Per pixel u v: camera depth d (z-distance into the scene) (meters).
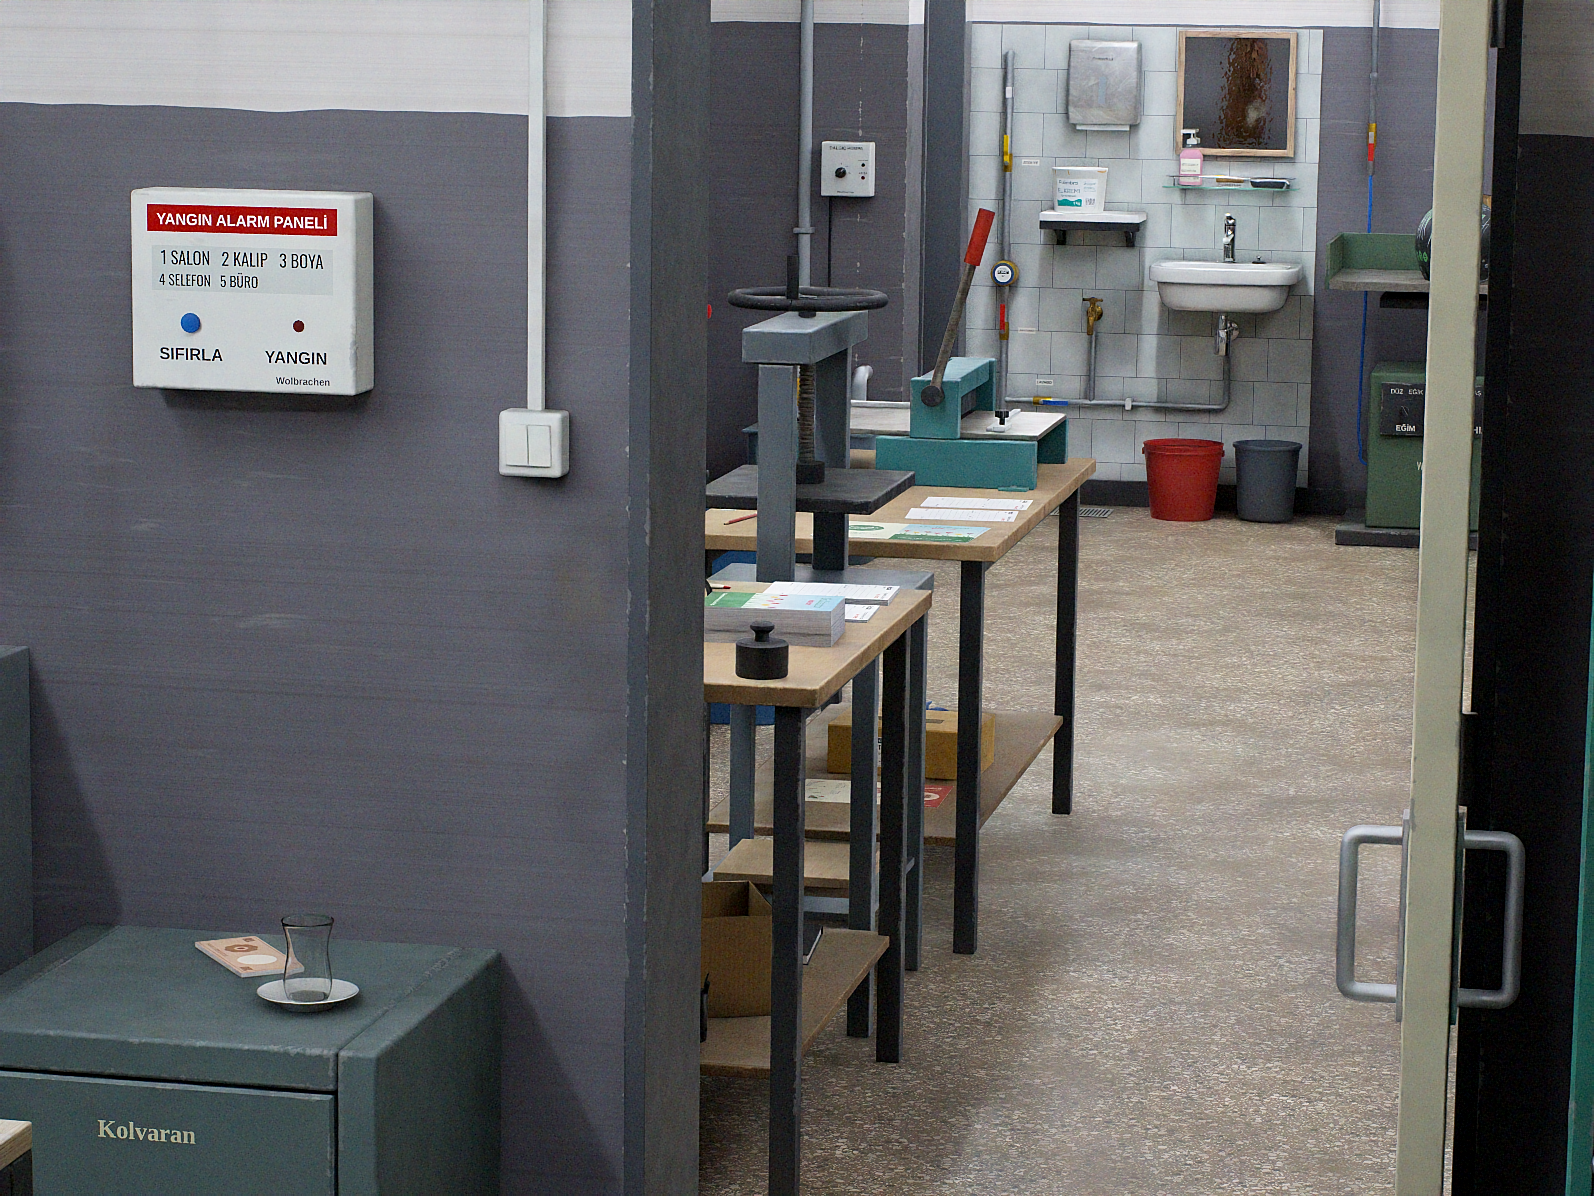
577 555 4.429
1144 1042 6.877
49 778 4.600
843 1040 6.863
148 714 4.563
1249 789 9.034
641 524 4.396
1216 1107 6.488
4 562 4.572
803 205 12.616
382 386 4.447
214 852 4.571
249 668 4.529
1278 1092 6.580
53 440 4.537
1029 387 13.842
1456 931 3.414
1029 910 7.836
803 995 6.295
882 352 12.684
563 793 4.473
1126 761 9.337
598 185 4.362
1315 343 13.622
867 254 12.647
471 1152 4.426
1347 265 13.363
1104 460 13.825
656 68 4.331
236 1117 4.109
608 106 4.346
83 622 4.562
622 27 4.330
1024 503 7.912
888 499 6.946
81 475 4.536
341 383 4.383
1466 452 3.303
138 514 4.529
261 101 4.427
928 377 8.169
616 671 4.440
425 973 4.397
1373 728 9.791
